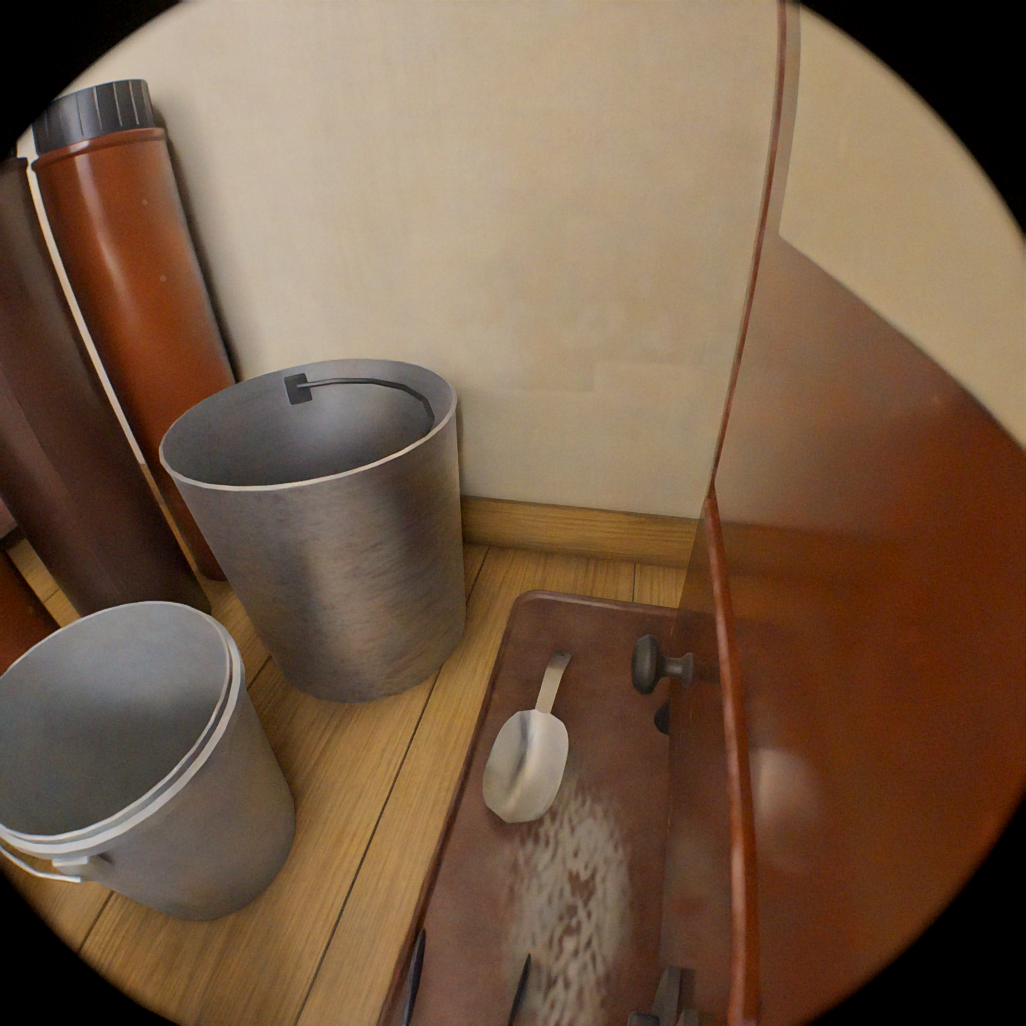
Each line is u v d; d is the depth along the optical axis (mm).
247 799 330
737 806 169
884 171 98
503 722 491
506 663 546
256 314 597
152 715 415
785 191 180
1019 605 59
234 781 313
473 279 513
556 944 341
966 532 73
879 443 106
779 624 161
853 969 75
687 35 350
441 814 427
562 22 366
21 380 377
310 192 498
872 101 99
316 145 468
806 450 153
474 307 530
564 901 364
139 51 434
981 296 66
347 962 338
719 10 332
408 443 586
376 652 479
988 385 65
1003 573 63
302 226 521
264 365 637
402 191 478
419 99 426
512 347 546
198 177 511
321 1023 304
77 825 340
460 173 457
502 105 415
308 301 571
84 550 468
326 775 460
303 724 503
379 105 435
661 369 519
